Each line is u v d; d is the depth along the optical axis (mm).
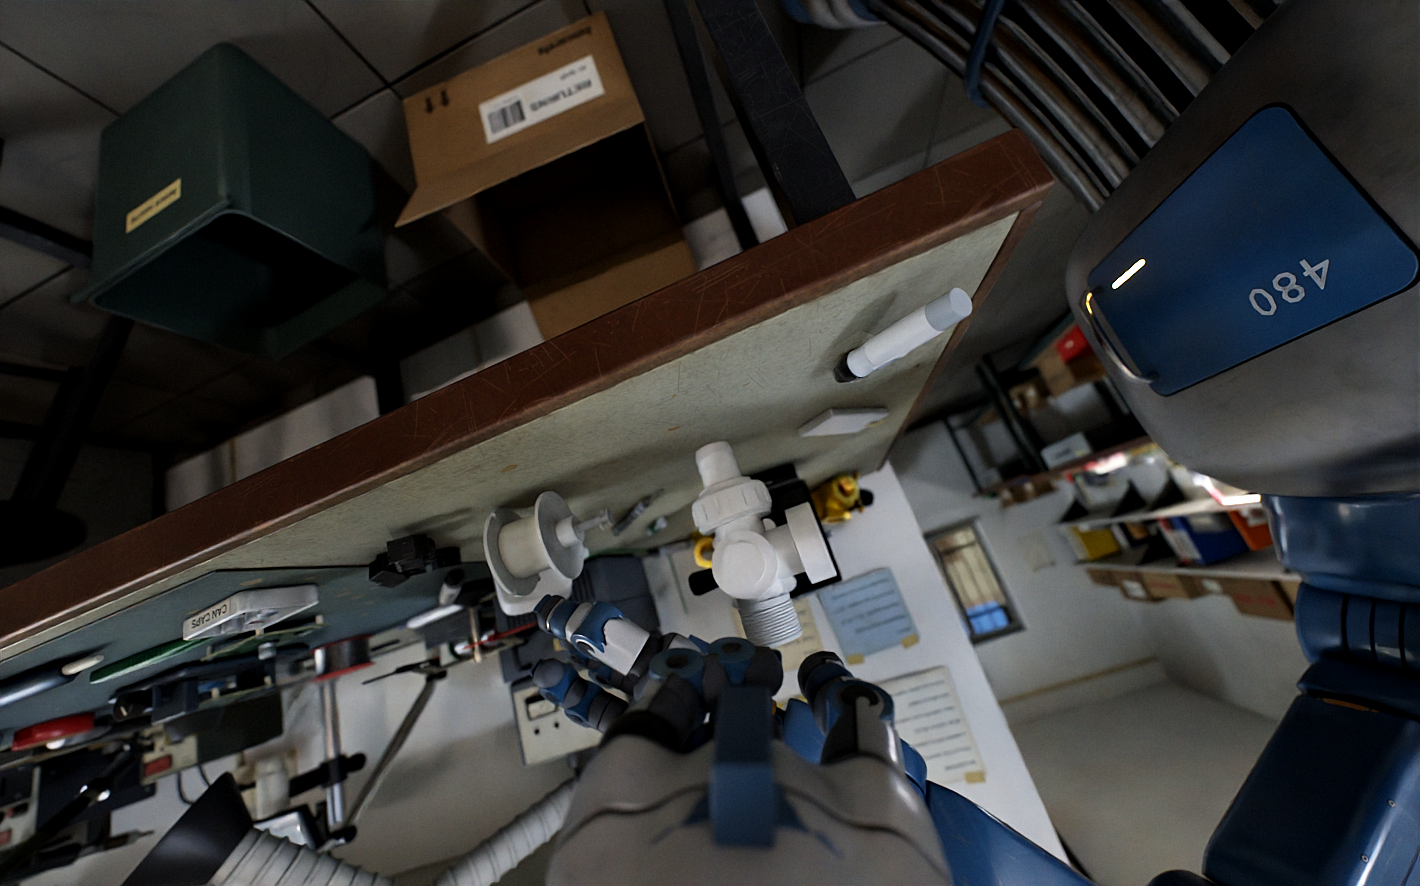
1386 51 231
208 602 337
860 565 882
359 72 719
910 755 295
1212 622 3091
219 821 456
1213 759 2756
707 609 929
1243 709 3117
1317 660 426
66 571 283
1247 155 290
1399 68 229
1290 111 267
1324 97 253
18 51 590
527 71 739
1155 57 377
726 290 222
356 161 780
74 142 687
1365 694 383
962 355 3085
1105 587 4039
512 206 1008
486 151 712
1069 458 2644
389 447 247
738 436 388
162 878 423
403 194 914
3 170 690
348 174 751
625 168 1012
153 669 471
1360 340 271
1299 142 266
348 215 718
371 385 1252
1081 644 3992
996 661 4104
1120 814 2586
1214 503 2381
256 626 388
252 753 1094
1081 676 3945
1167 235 353
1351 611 414
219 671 530
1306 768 369
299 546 300
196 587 302
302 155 679
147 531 274
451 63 746
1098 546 3762
